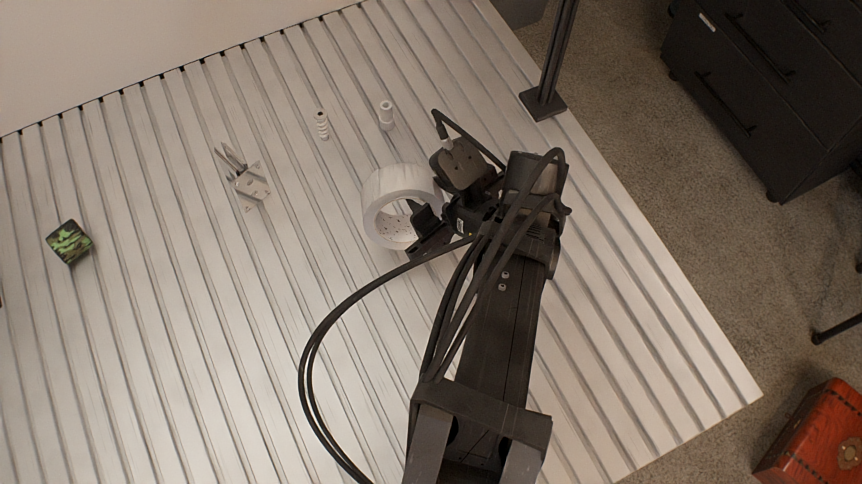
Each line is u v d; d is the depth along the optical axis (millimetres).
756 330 1652
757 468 1480
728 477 1488
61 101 1077
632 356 905
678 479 1489
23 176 1039
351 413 883
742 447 1519
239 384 888
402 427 863
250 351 909
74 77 1050
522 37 2096
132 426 860
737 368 895
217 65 1139
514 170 670
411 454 434
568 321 928
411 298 945
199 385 887
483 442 446
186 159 1051
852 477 1353
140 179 1035
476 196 723
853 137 1499
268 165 1060
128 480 835
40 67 1001
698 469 1498
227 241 985
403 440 855
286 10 1143
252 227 996
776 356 1620
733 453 1513
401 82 1120
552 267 616
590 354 906
